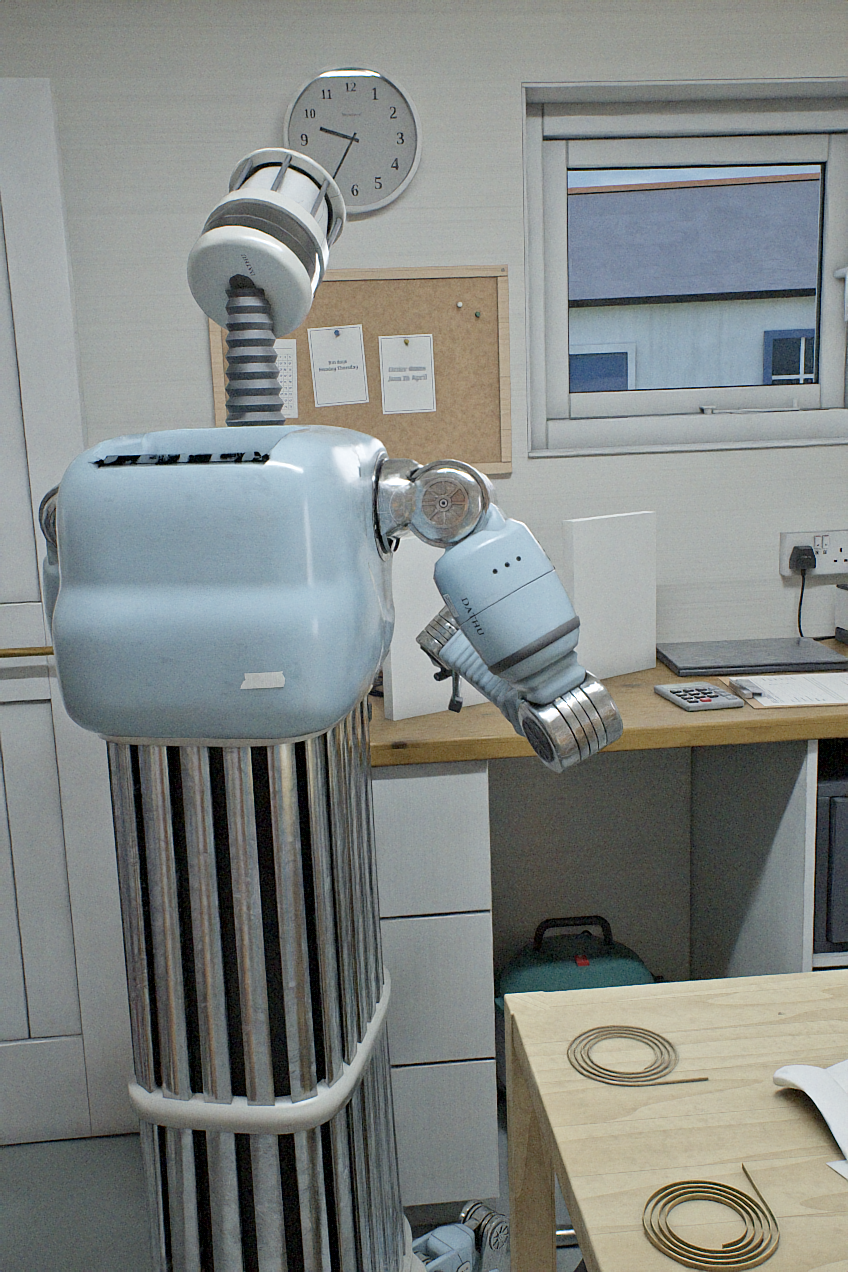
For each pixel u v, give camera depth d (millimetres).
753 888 2248
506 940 2629
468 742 1886
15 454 2162
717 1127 831
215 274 1319
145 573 1139
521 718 1382
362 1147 1359
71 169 2254
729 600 2533
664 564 2505
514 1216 1034
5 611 2200
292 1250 1295
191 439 1278
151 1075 1268
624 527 2219
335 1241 1320
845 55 2349
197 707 1140
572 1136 826
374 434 2382
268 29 2241
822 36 2339
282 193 1351
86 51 2219
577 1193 768
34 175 2068
